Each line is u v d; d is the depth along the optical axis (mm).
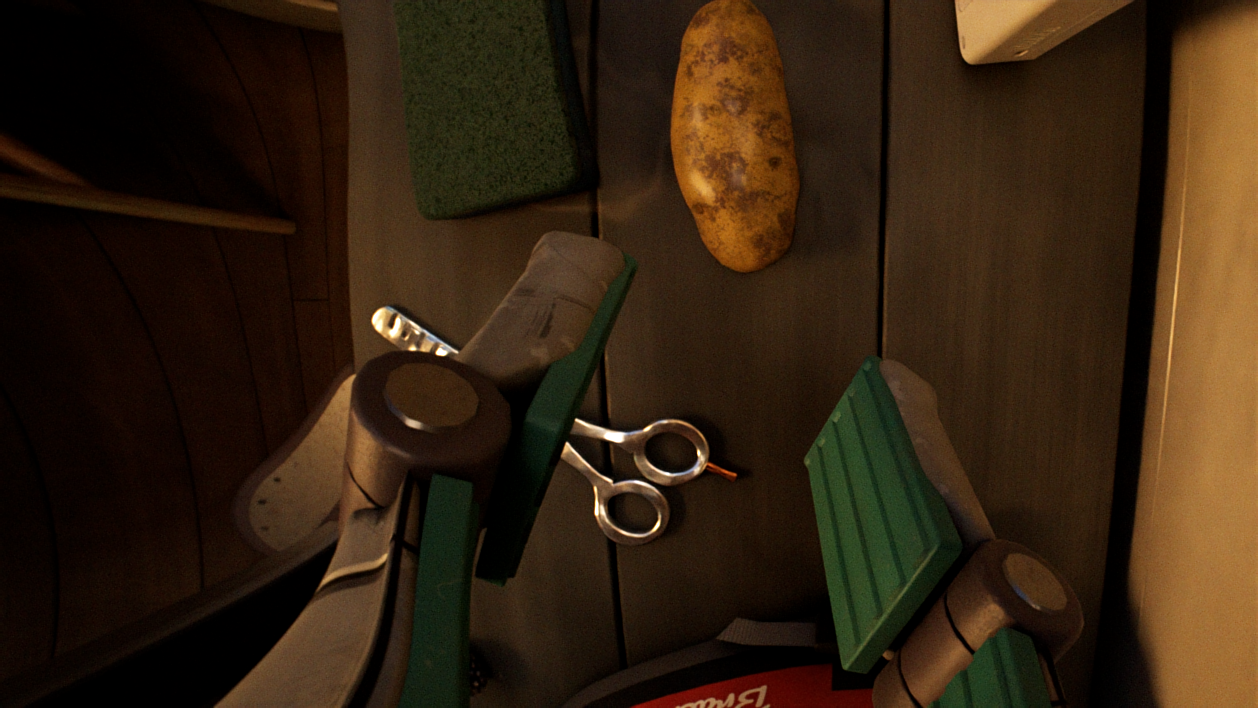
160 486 1125
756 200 249
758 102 243
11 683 678
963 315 303
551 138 236
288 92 1035
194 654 698
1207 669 275
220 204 1053
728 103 239
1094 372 317
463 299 271
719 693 260
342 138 1061
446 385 55
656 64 266
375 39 244
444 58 224
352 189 254
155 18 1012
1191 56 292
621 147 270
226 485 1136
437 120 228
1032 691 63
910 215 291
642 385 288
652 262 279
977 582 75
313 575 799
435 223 264
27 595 1141
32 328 1069
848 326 296
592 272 87
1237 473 265
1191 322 297
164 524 1138
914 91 283
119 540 1137
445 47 223
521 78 231
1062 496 326
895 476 90
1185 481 301
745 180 246
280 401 1121
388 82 249
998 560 78
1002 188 295
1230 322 270
